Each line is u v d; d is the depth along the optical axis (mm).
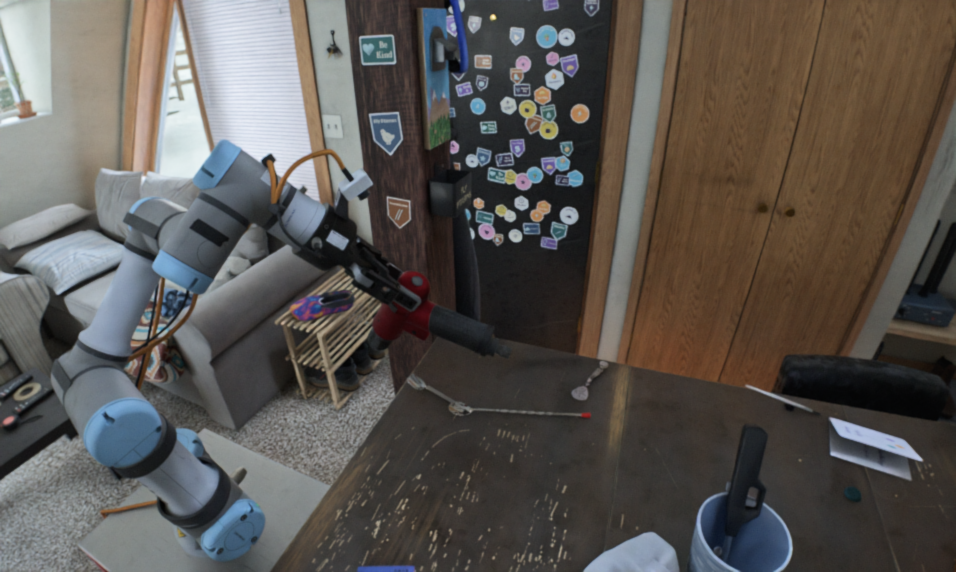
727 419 867
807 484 724
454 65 963
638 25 1553
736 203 1727
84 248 2346
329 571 626
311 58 2100
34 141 2369
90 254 2303
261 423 2030
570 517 702
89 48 2322
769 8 1383
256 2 2112
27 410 1515
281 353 2171
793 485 725
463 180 957
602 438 840
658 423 867
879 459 750
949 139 1328
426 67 824
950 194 1768
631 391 946
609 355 2289
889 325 1770
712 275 1898
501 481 765
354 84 870
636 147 1774
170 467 492
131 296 501
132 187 2493
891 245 1548
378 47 815
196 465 536
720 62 1521
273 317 2062
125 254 498
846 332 1783
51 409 1533
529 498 735
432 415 899
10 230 2294
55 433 1460
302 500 790
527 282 2269
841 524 652
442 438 849
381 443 838
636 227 1928
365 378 2242
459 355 1060
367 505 725
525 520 700
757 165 1632
